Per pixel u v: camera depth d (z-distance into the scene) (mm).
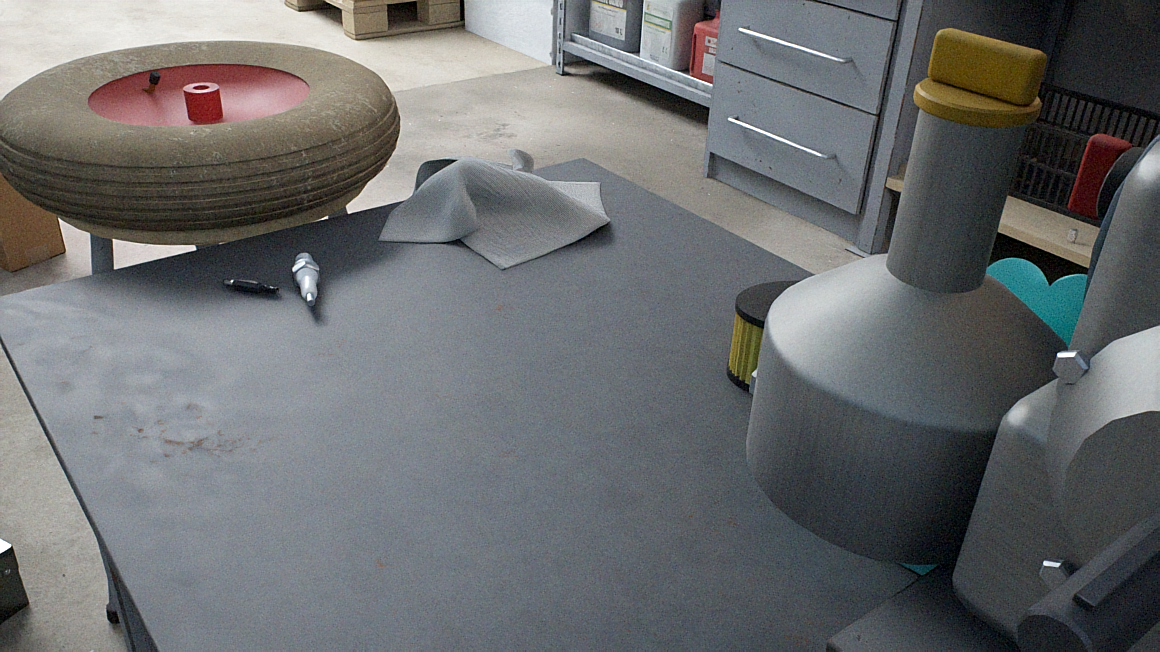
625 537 577
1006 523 319
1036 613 216
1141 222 260
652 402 697
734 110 2558
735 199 2612
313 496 597
